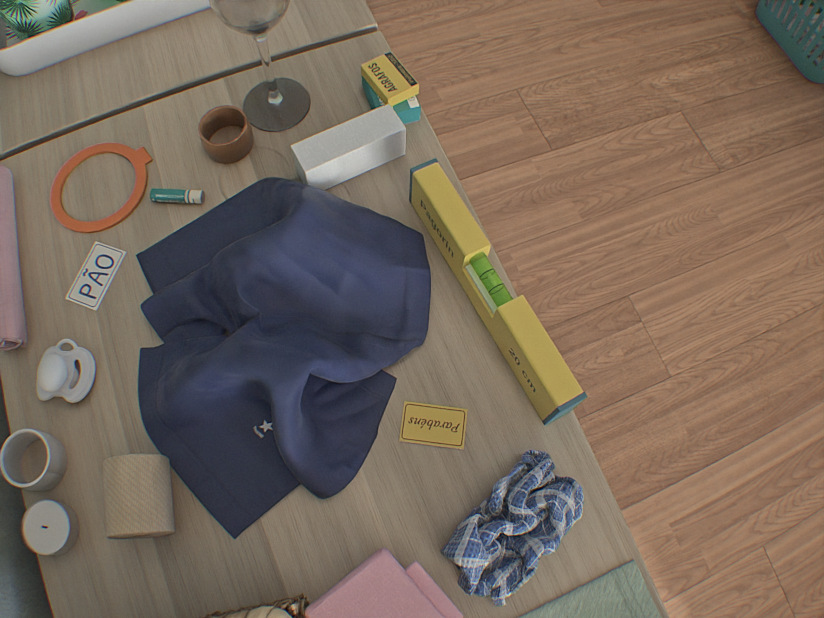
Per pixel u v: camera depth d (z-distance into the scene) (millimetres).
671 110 1498
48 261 470
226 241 477
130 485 368
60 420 424
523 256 1336
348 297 453
